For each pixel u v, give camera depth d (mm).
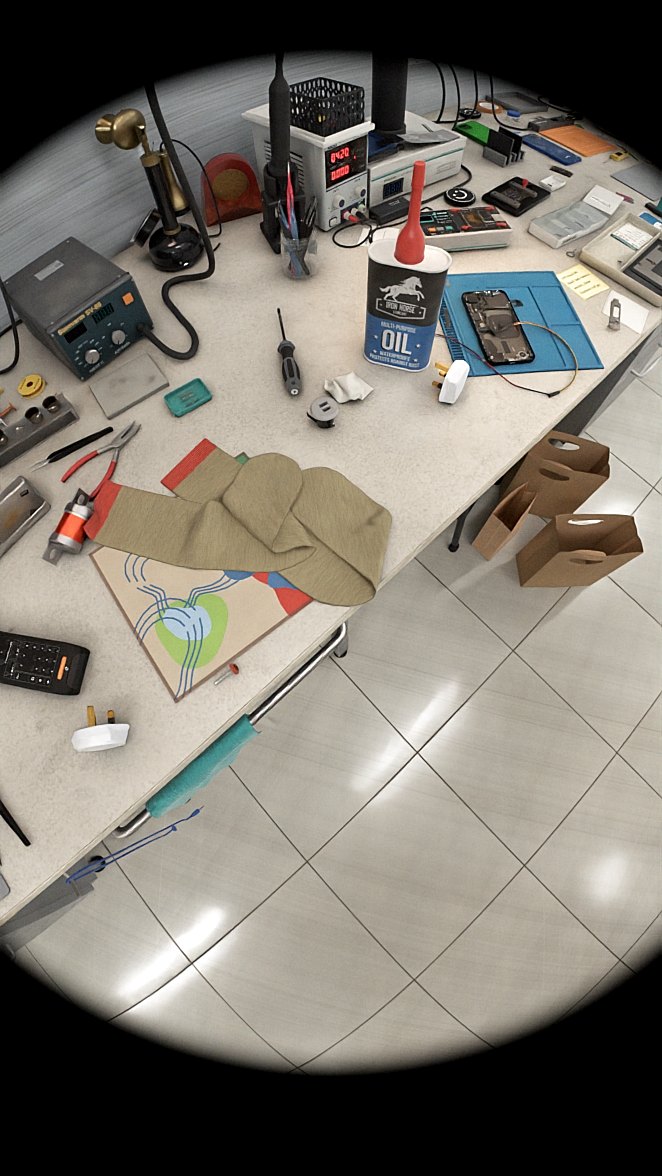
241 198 778
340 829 1119
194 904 1056
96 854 1100
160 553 552
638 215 811
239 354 672
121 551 557
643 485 1450
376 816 1126
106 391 646
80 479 601
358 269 738
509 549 1380
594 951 974
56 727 484
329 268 741
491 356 648
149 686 499
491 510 1430
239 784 1162
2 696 497
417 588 1343
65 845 438
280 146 595
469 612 1312
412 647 1280
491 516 1201
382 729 1204
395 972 988
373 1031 931
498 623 1298
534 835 1093
